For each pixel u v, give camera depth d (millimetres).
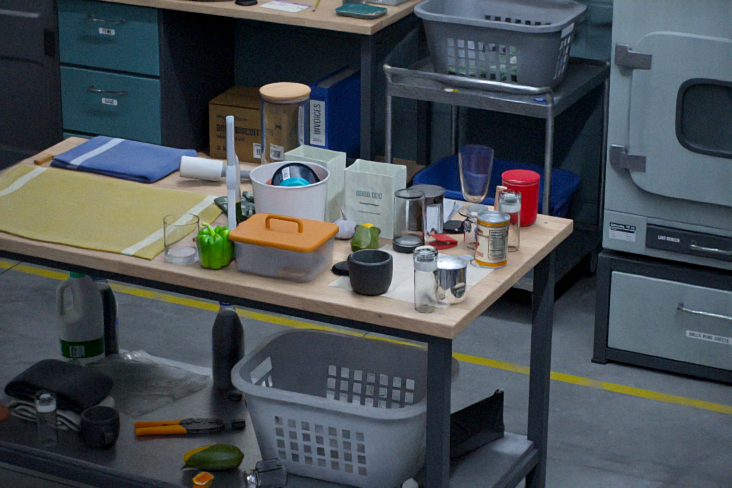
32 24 7217
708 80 5588
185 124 6928
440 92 6185
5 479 5371
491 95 6210
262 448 4788
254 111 6863
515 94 6221
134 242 4610
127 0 6675
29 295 6560
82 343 5230
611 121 5806
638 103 5707
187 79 6890
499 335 6281
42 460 4866
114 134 6911
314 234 4421
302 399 4621
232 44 7132
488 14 6480
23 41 7259
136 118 6849
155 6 6634
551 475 5415
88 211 4798
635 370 6042
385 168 4681
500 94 6220
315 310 4324
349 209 4666
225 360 5170
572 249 6549
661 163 5736
